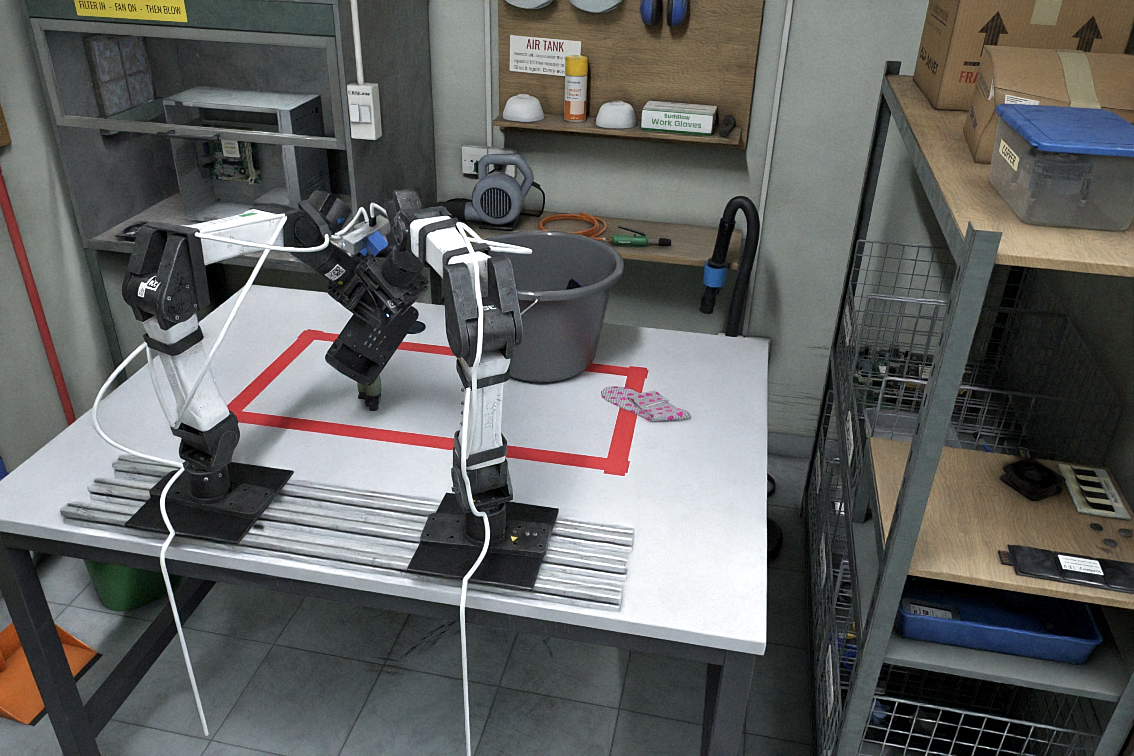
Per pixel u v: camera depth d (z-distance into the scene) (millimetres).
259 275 3226
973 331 1235
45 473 1616
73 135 2462
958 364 1263
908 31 2418
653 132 2537
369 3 2251
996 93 1473
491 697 2197
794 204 2705
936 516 1566
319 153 2658
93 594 2468
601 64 2608
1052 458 2049
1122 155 1198
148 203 2808
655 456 1707
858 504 1839
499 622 1405
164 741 2067
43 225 2441
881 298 2052
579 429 1782
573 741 2093
